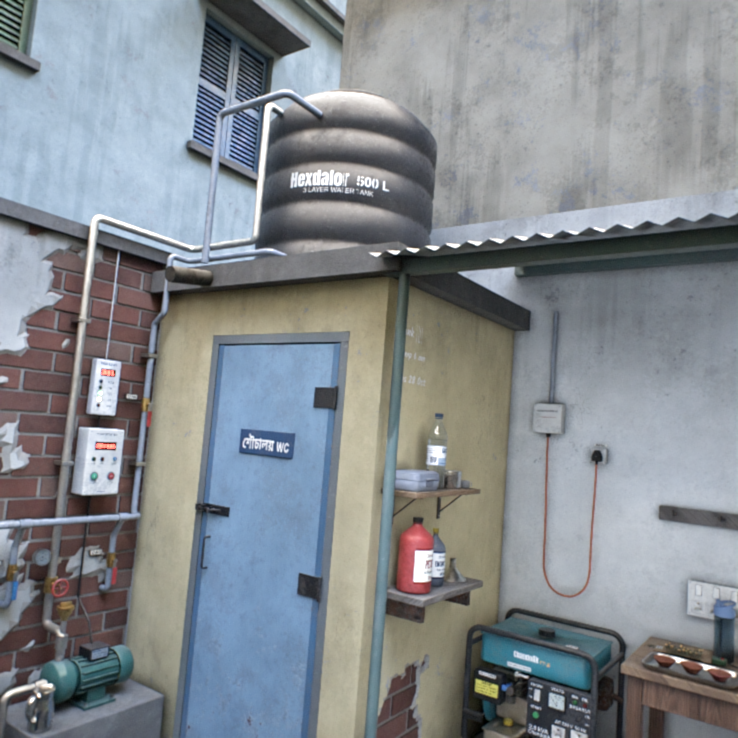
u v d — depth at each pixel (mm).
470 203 3834
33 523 2522
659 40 3315
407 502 2501
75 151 5507
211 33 6957
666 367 2900
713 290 2829
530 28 3748
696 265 2881
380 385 2346
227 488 2735
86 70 5581
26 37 5247
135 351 3018
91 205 5631
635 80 3360
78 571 2795
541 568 3110
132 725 2635
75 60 5499
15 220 2561
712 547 2711
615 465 2973
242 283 2714
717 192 2868
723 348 2779
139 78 6009
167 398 3028
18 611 2585
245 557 2628
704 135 3135
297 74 7784
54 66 5351
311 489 2476
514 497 3230
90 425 2838
